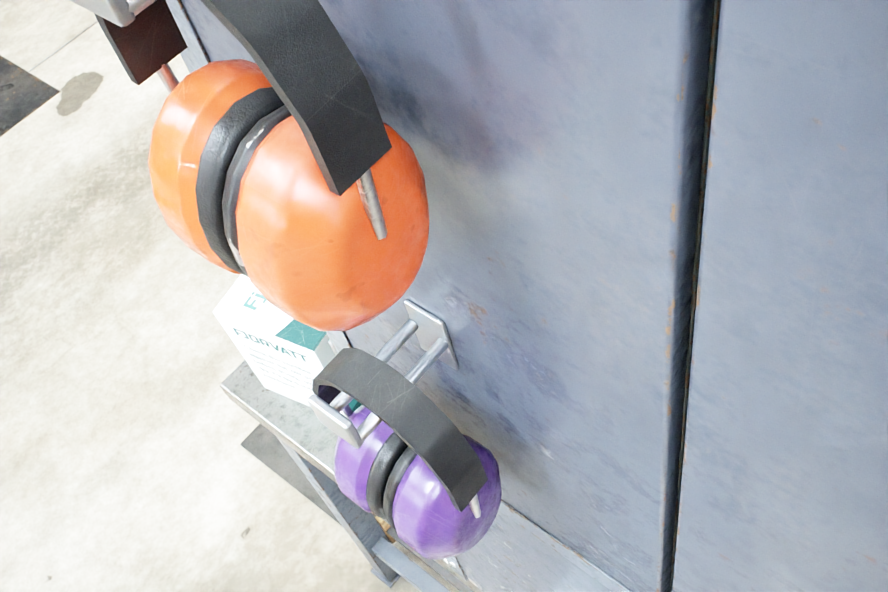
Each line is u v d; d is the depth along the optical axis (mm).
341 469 564
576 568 688
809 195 235
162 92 3244
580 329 383
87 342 2590
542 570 773
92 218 2906
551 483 572
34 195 3028
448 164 355
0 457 2402
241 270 356
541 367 443
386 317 551
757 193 248
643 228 297
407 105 343
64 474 2332
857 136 210
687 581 532
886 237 227
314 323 336
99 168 3051
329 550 2072
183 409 2387
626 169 280
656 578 569
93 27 3586
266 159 301
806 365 291
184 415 2374
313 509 2142
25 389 2527
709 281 293
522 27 263
